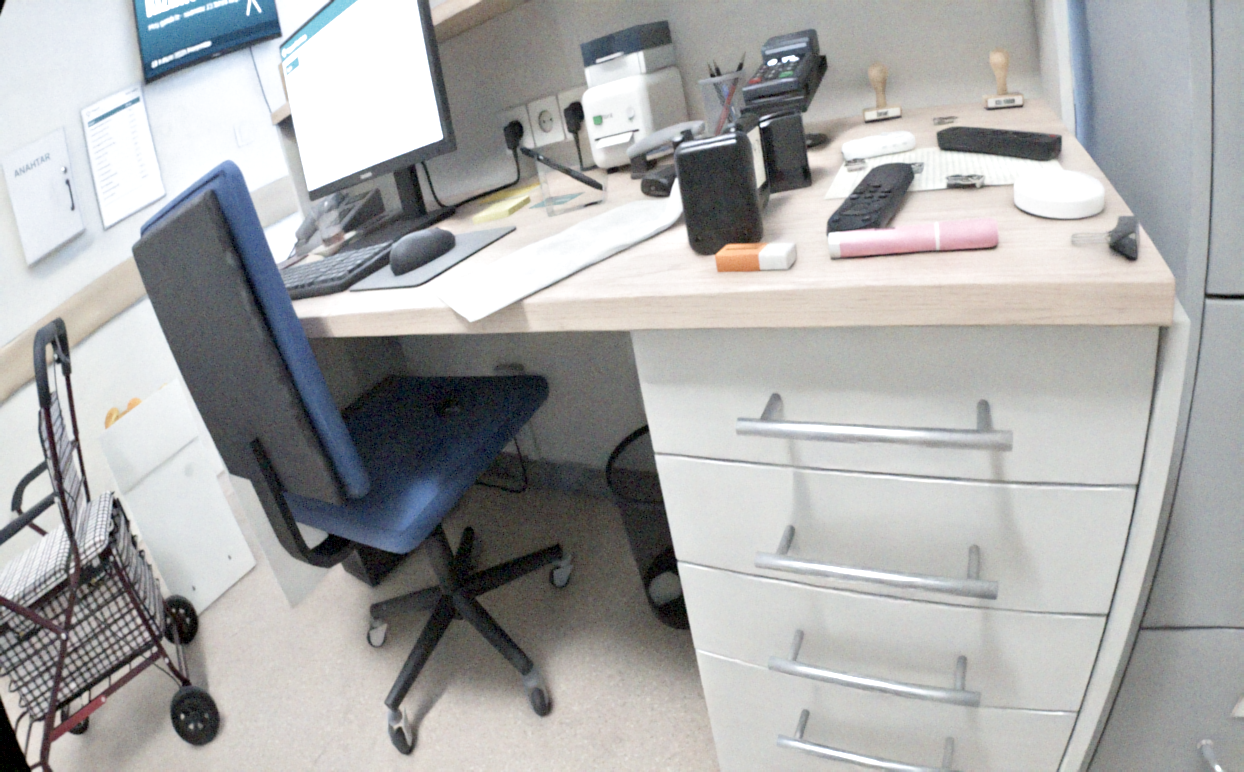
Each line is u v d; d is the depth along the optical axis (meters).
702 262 0.495
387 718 1.035
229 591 1.628
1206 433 0.377
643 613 1.224
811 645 0.551
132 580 1.075
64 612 0.892
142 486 1.404
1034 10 0.725
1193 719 0.454
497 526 1.616
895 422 0.422
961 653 0.464
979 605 0.438
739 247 0.462
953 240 0.375
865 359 0.417
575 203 0.881
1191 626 0.431
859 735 0.566
